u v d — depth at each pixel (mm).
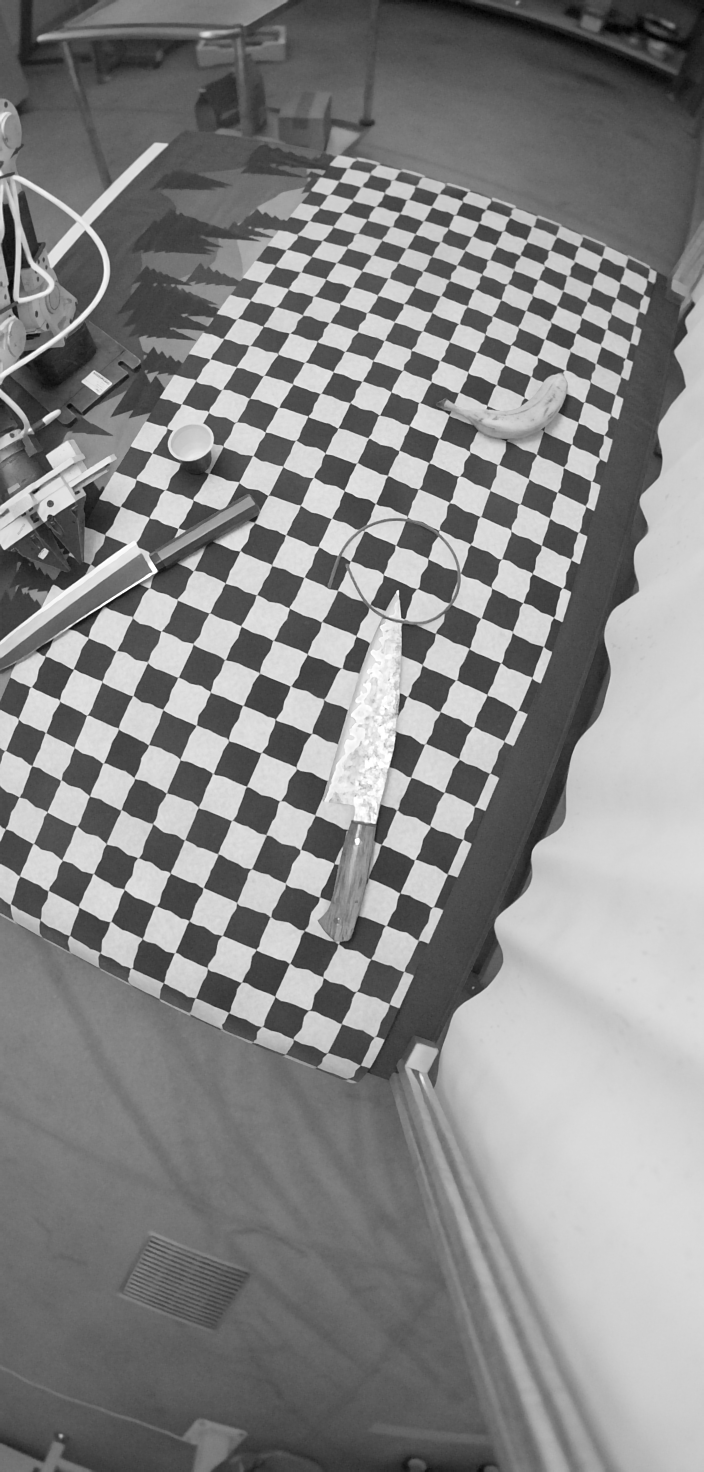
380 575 730
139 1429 1248
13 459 609
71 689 716
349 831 684
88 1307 1320
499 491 743
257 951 683
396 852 698
